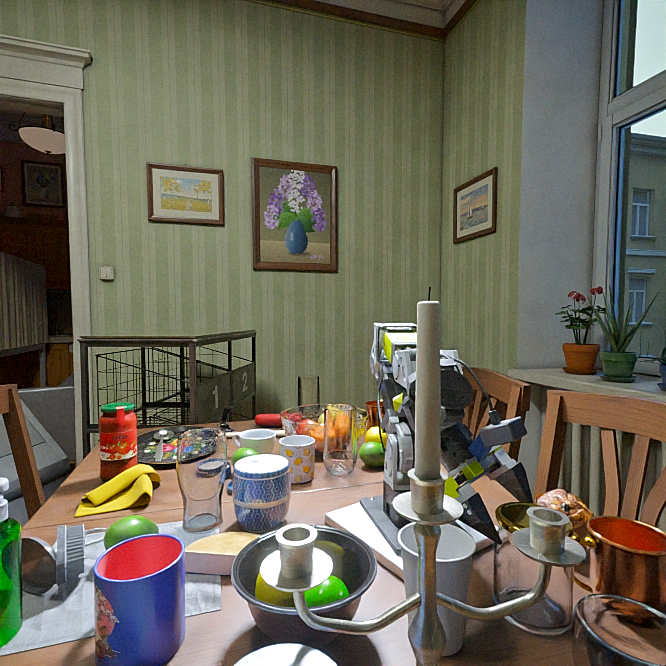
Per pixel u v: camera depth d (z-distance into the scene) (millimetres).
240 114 2429
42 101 2153
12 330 3582
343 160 2616
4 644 477
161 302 2353
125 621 427
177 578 459
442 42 2769
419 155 2761
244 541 629
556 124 2121
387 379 779
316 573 331
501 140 2246
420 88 2741
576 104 2131
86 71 2203
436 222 2819
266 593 478
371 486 901
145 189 2305
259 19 2436
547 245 2146
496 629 495
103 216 2253
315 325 2612
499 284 2273
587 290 2189
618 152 2057
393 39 2673
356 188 2648
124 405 946
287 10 2479
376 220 2696
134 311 2316
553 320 2171
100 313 2269
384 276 2730
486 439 530
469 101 2515
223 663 447
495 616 363
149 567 512
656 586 496
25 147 4968
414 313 2804
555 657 456
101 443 919
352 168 2635
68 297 5146
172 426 1339
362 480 934
